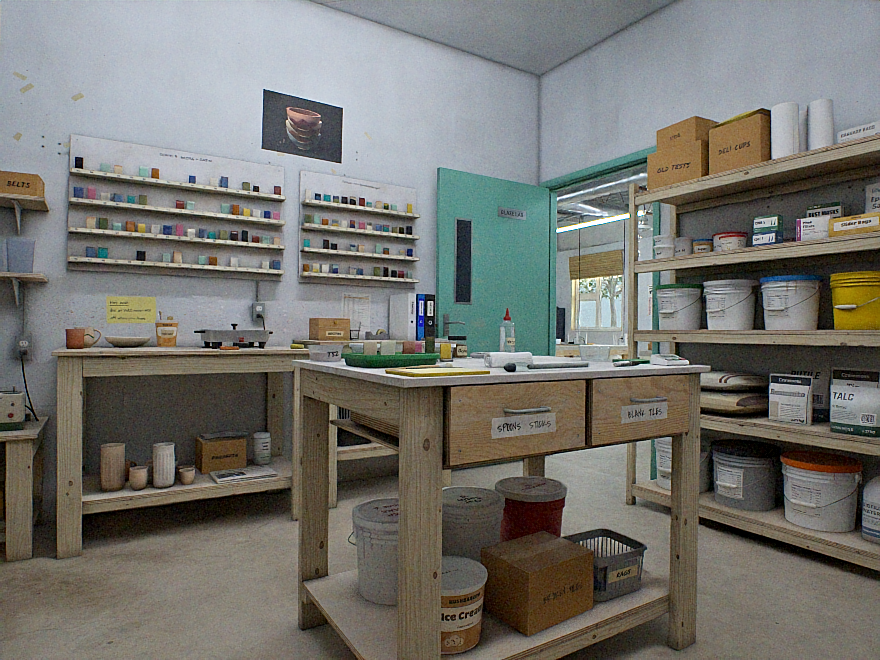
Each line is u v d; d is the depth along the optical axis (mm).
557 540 1660
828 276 2607
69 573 2107
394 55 3699
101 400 2809
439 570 1192
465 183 3858
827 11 2608
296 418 2764
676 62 3323
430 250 3849
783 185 2745
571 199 8524
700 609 1894
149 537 2500
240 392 3176
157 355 2433
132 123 2881
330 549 2405
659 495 2909
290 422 3330
